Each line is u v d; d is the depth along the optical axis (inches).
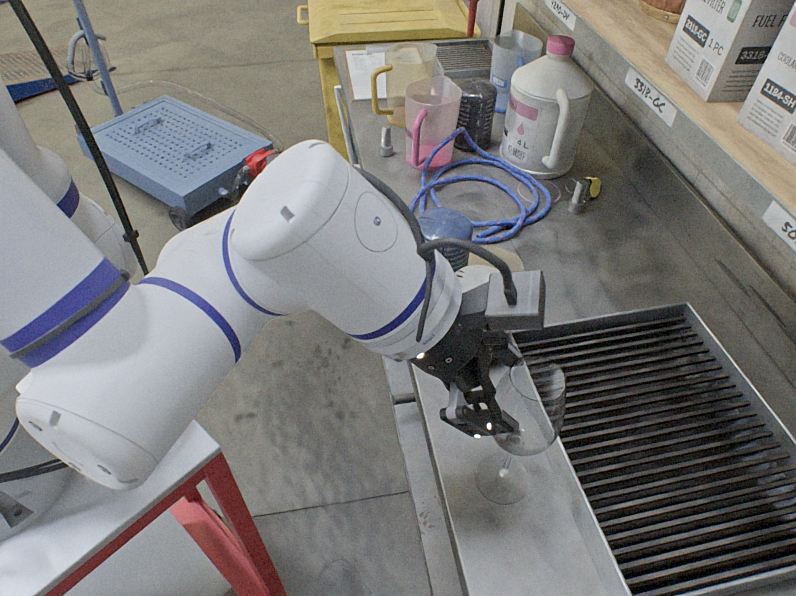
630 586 24.59
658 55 26.74
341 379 75.00
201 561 46.70
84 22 96.90
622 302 36.89
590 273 38.78
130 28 158.18
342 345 79.02
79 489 27.72
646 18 30.10
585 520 25.59
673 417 29.22
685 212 39.96
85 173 107.74
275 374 75.42
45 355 13.64
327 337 79.99
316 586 57.03
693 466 28.62
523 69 43.30
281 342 79.25
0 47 148.44
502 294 16.96
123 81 135.04
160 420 14.55
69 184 24.30
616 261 39.67
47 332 13.39
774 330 33.22
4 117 21.06
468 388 19.66
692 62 24.14
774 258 34.11
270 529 61.01
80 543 25.90
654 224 42.64
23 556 25.46
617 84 48.64
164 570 46.15
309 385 74.26
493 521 26.75
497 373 32.81
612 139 48.29
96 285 14.06
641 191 45.01
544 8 60.63
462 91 46.03
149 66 140.93
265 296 16.30
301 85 134.05
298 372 75.70
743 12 20.90
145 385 14.33
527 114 42.93
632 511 26.95
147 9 168.61
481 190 45.36
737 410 30.97
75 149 113.68
